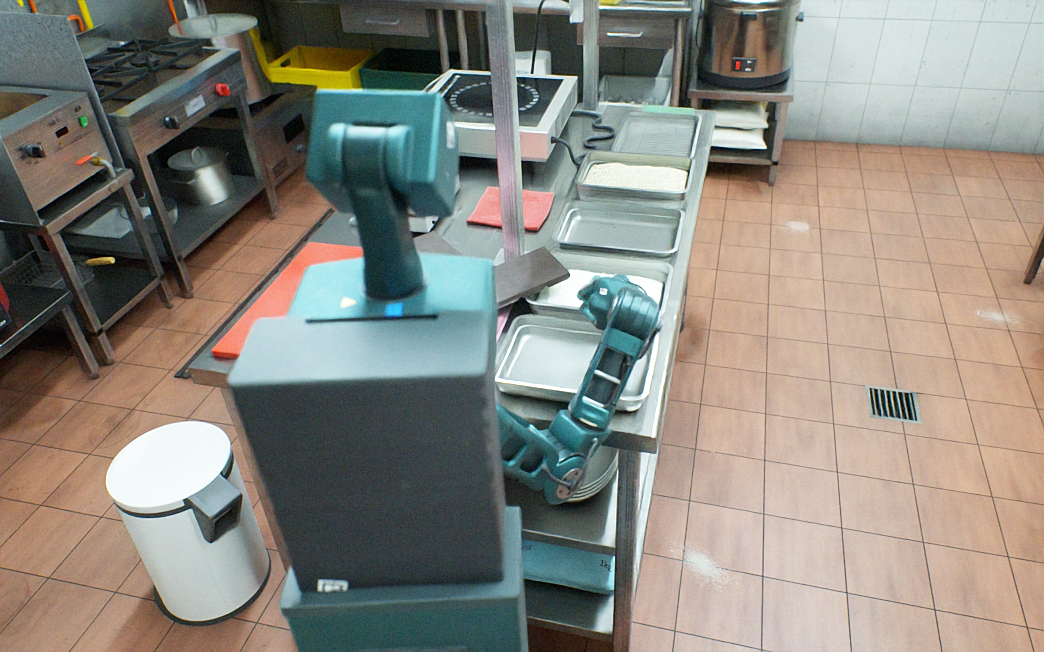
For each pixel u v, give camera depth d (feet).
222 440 6.054
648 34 10.918
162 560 5.920
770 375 8.572
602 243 5.857
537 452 3.670
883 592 6.422
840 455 7.614
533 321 4.917
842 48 12.384
